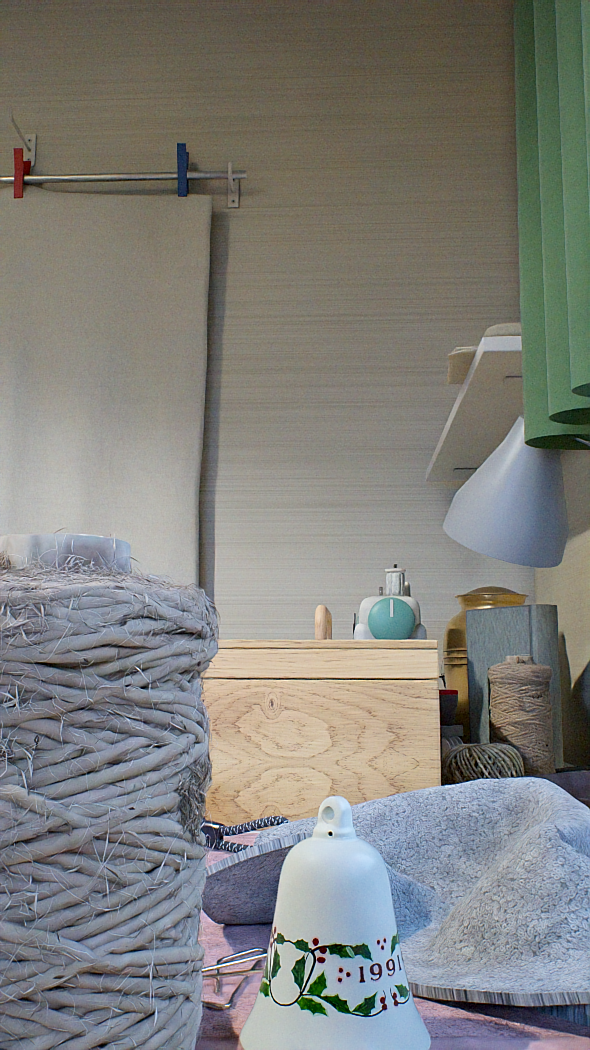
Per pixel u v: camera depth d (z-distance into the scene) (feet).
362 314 6.097
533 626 4.181
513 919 1.158
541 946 1.122
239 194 6.267
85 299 5.999
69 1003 0.561
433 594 5.800
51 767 0.580
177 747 0.625
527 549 3.121
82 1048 0.557
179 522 5.768
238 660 2.676
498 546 3.126
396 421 5.978
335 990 0.941
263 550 5.895
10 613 0.582
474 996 1.079
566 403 2.641
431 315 6.073
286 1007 0.951
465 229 6.150
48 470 5.905
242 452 5.998
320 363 6.061
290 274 6.164
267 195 6.256
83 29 6.512
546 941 1.123
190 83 6.408
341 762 2.609
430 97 6.304
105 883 0.581
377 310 6.096
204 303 6.001
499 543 3.124
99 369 5.936
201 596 0.681
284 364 6.073
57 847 0.567
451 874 1.497
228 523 5.932
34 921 0.565
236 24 6.459
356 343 6.070
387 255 6.150
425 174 6.222
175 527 5.762
